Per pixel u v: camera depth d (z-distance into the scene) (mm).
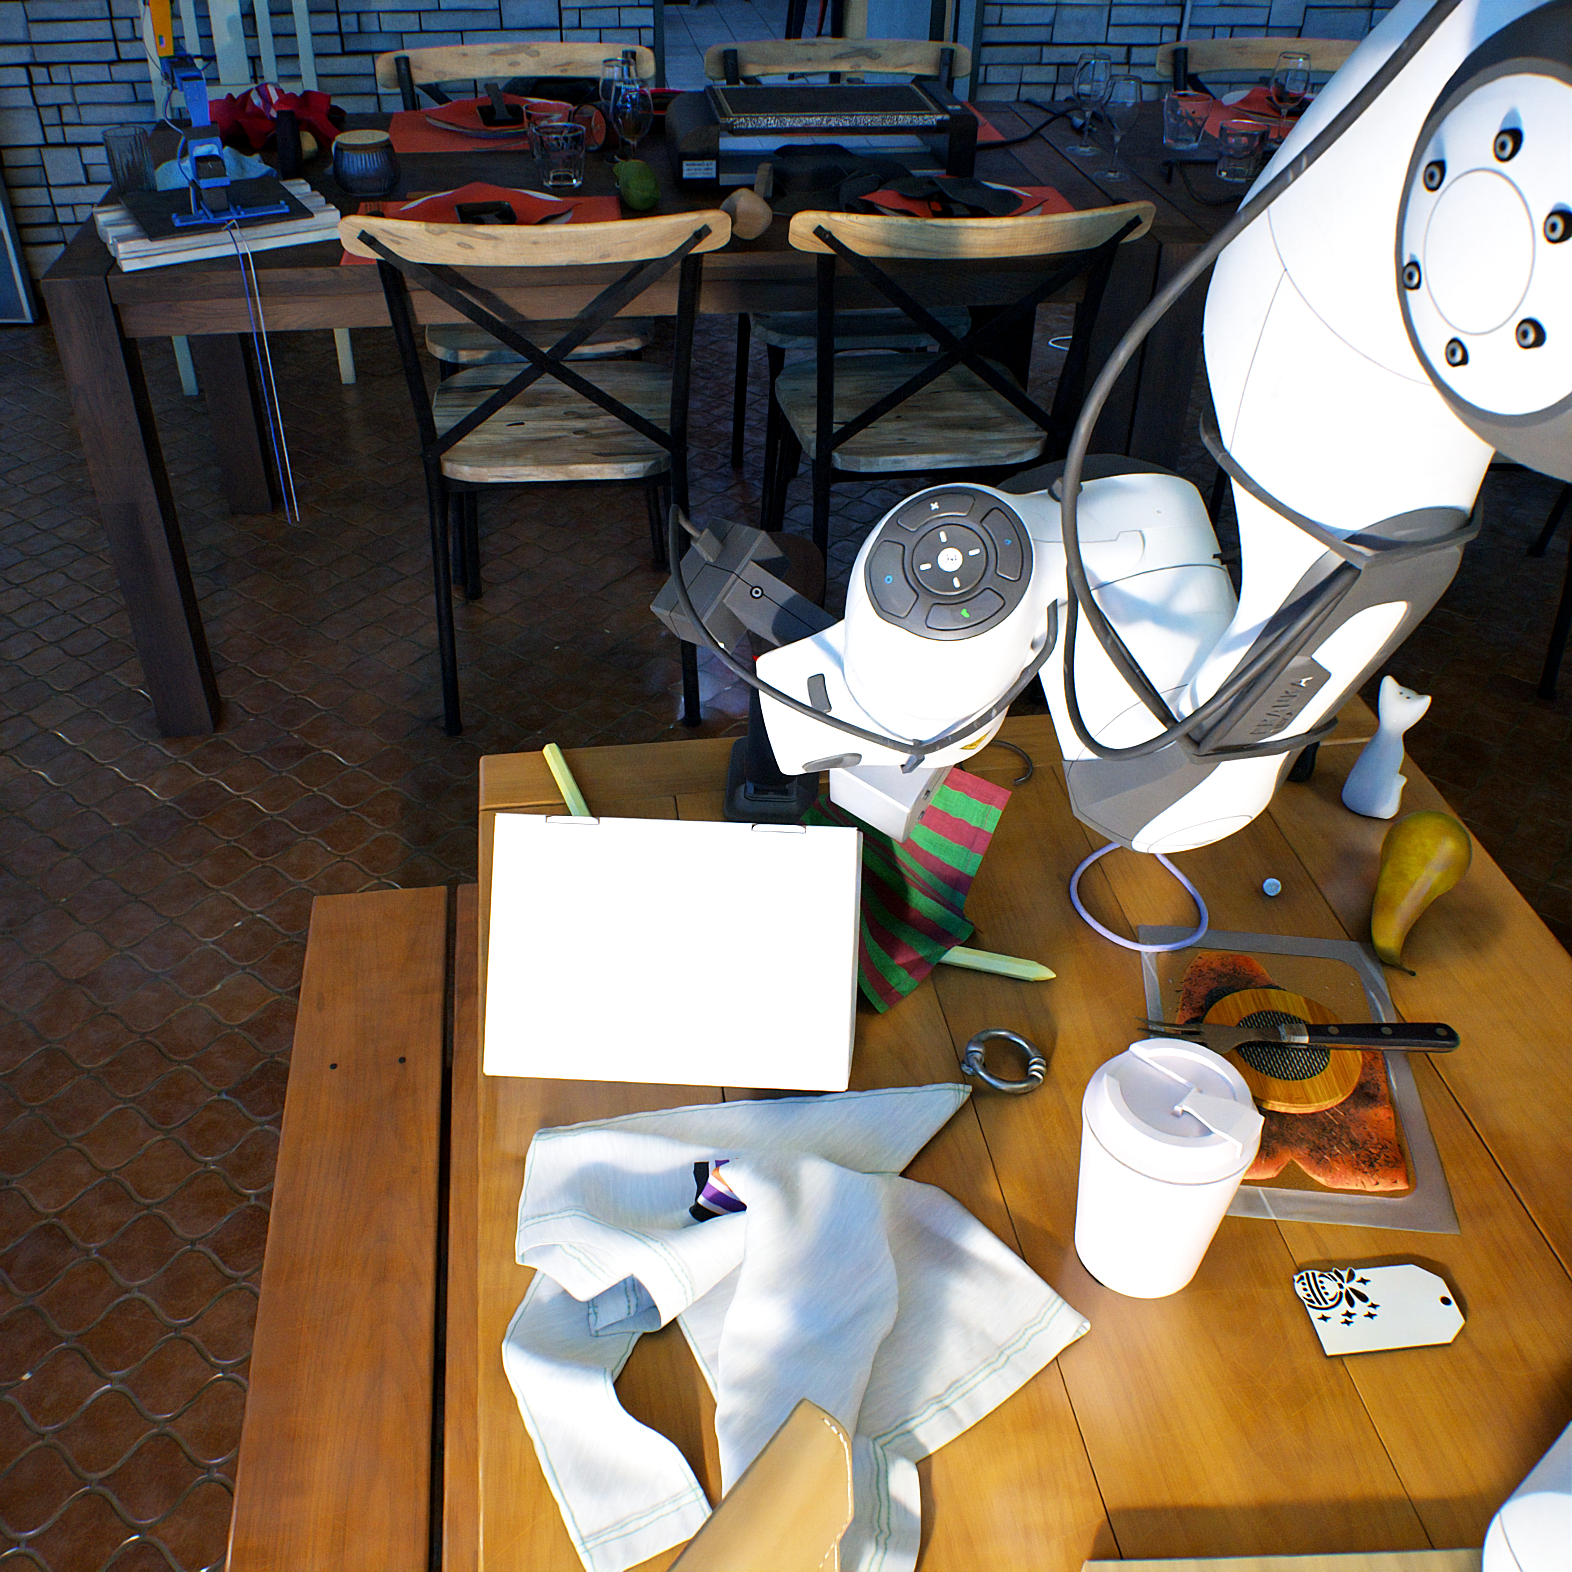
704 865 909
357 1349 1121
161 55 2152
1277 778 653
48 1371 1586
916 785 819
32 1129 1847
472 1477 1044
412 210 2226
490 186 2319
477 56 2866
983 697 692
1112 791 657
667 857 909
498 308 2194
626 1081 949
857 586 658
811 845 908
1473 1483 744
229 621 2812
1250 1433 766
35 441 3430
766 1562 555
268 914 2168
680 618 836
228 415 3022
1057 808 1180
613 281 2165
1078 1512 732
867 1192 833
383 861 2268
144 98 3906
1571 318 291
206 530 3095
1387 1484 744
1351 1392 785
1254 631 553
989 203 2304
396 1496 1031
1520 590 2995
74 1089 1899
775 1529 557
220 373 2969
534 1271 837
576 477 2313
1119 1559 713
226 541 3058
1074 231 2065
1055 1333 805
